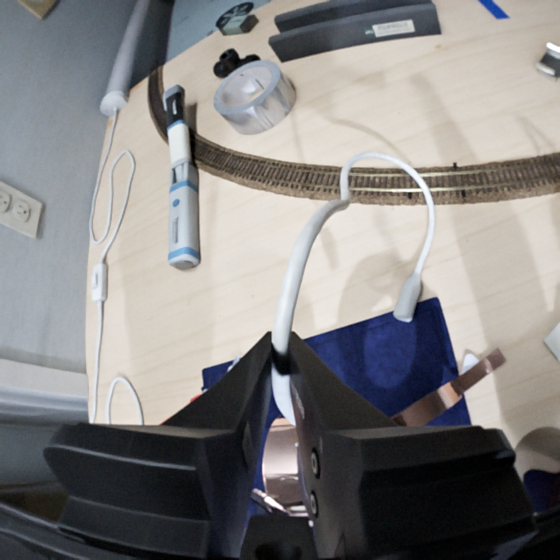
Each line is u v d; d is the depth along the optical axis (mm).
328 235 363
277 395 123
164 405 396
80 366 478
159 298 448
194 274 431
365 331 313
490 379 251
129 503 50
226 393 83
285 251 381
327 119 409
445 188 308
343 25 395
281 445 225
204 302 411
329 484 66
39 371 402
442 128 335
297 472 208
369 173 353
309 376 92
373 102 386
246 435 79
